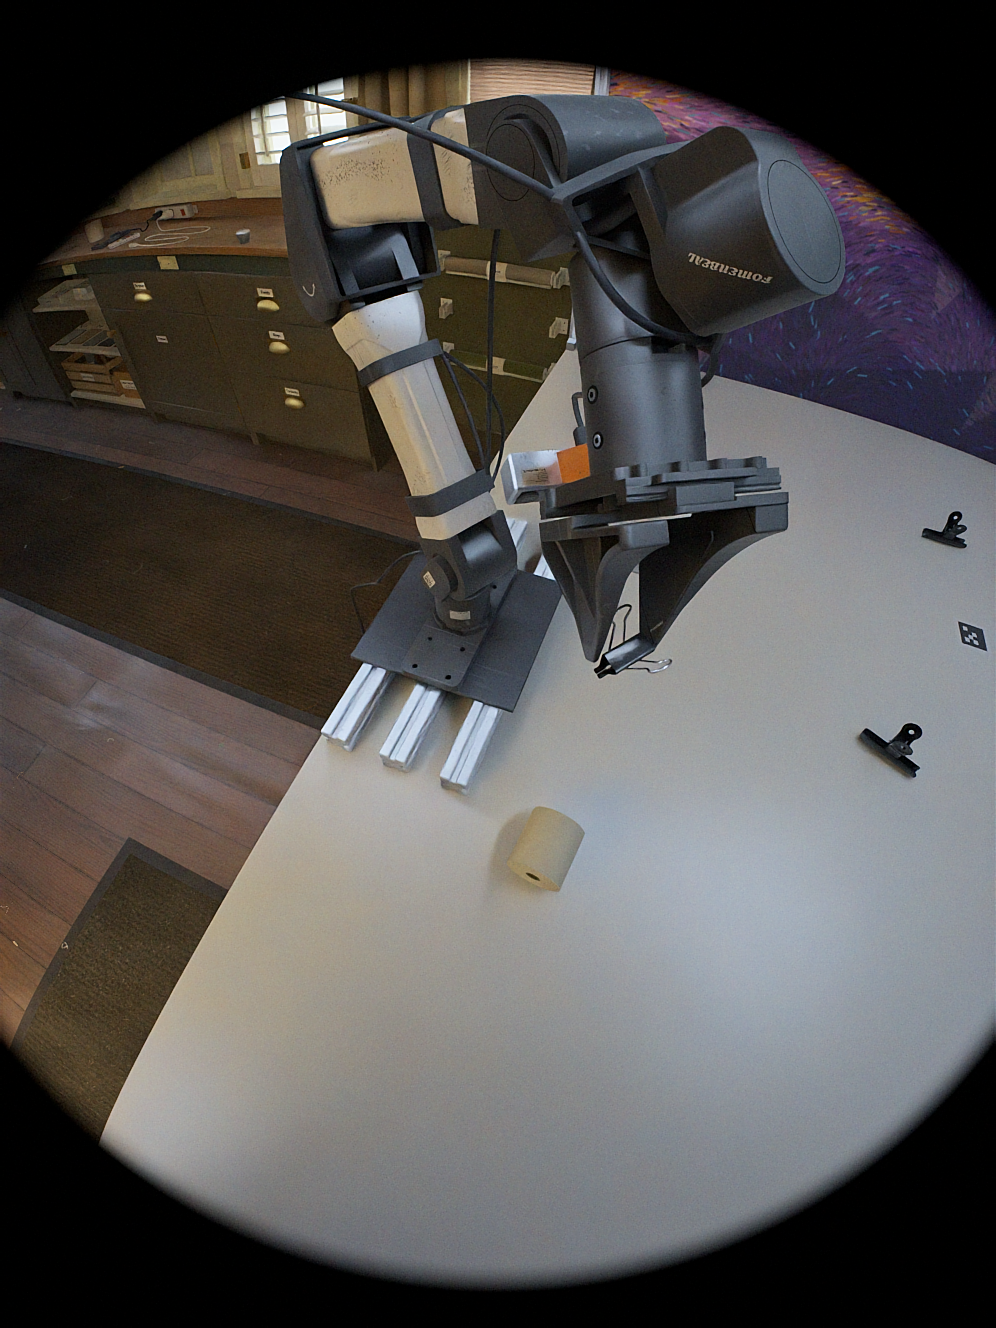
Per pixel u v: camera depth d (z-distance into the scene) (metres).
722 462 0.225
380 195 0.293
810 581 0.724
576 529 0.259
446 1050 0.427
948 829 0.532
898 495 0.842
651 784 0.560
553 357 1.816
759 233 0.157
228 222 1.666
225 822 1.375
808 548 0.760
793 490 0.833
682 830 0.534
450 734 0.587
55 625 1.720
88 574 1.842
